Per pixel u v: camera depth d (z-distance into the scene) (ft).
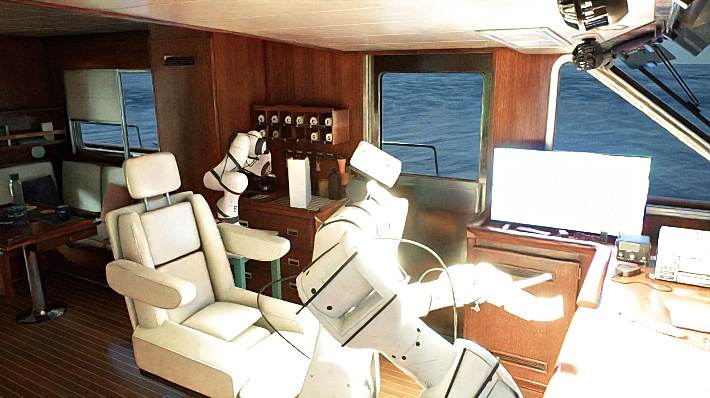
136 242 7.013
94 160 16.046
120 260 6.890
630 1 4.225
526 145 9.508
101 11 6.127
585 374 4.826
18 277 14.302
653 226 8.749
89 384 9.816
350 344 2.848
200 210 8.056
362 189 3.383
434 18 5.353
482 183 10.320
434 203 10.933
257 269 11.331
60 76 16.093
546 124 9.249
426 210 11.060
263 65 12.049
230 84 11.201
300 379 6.756
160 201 7.816
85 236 11.702
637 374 4.828
